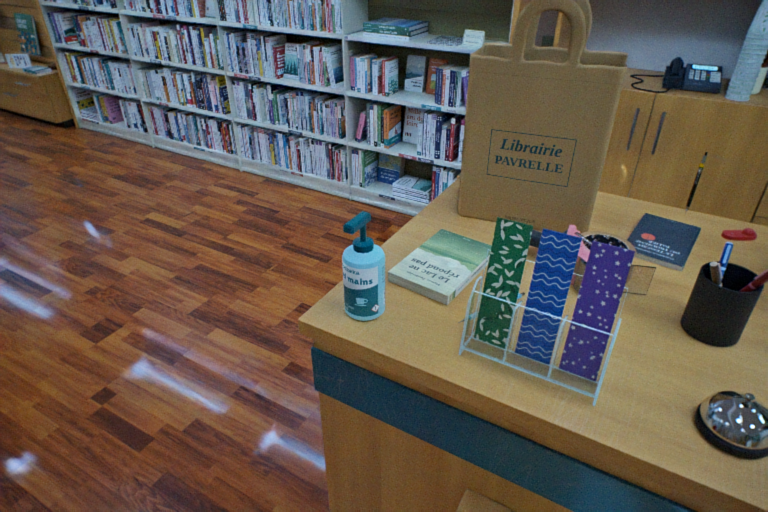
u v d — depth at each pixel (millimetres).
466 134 1031
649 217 1100
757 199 2009
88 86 4083
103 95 4122
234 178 3539
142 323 2256
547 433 675
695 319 784
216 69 3327
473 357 761
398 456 922
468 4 2588
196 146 3768
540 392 705
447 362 753
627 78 2207
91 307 2351
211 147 3731
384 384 838
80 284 2501
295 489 1594
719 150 1997
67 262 2663
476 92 983
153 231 2930
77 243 2821
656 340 792
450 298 866
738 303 736
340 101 3010
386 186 3194
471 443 797
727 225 1093
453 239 1005
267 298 2406
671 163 2102
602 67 883
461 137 2690
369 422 919
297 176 3410
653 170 2148
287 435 1762
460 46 2484
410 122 2981
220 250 2759
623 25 2302
